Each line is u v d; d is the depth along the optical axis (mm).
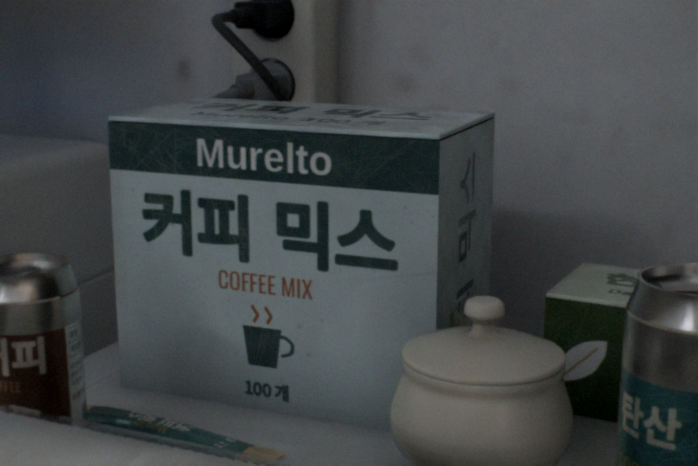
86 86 934
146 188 623
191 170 609
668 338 382
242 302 614
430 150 551
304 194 584
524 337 519
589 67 751
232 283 614
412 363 503
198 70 884
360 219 575
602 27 741
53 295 521
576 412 616
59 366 529
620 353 597
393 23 804
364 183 569
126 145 622
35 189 754
